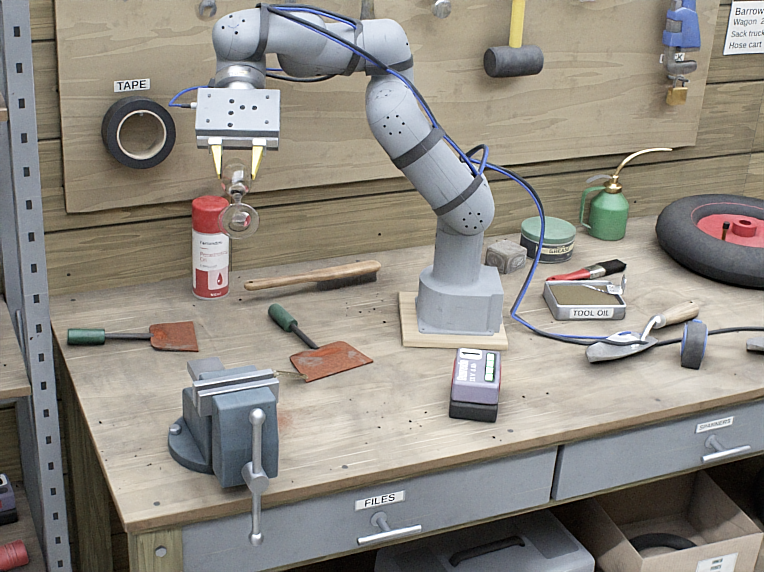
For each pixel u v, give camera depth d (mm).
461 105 2229
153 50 1942
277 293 2139
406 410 1822
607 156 2449
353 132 2162
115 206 2038
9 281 1998
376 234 2304
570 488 1902
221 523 1644
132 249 2109
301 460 1690
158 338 1954
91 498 2206
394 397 1853
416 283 2206
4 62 1561
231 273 2198
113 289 2115
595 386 1916
